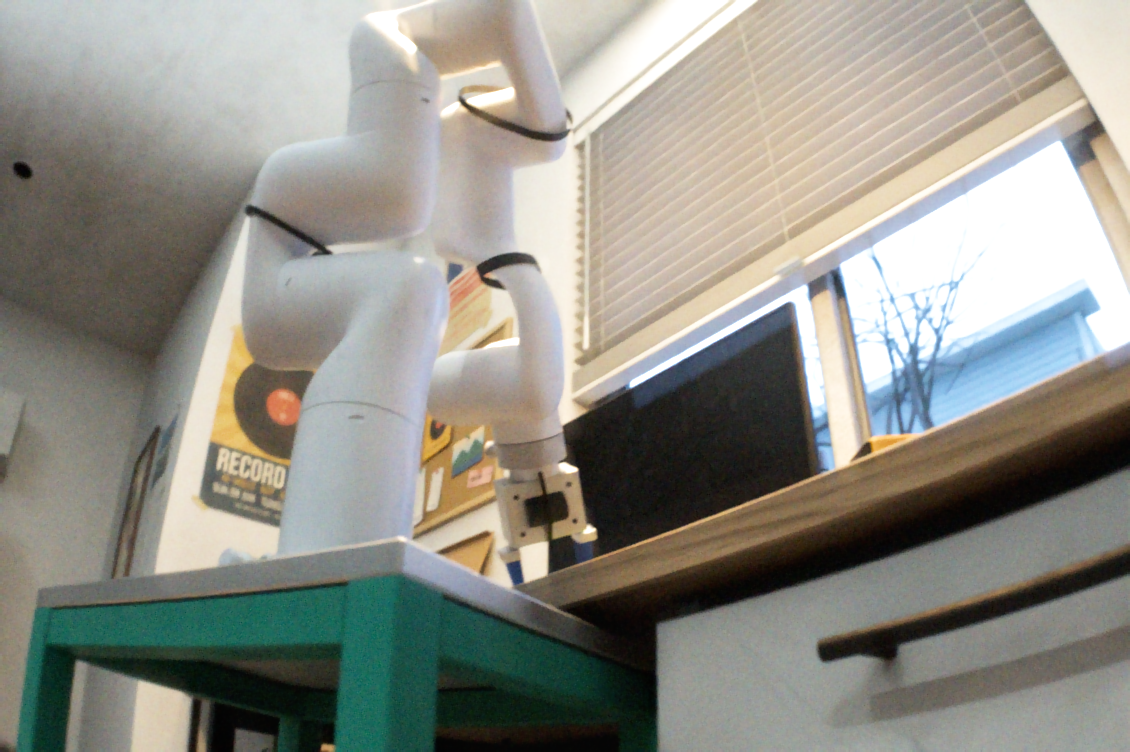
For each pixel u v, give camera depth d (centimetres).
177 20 219.5
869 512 33.7
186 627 36.9
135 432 371.7
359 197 61.6
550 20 230.7
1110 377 25.9
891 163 137.2
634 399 129.5
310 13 223.8
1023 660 27.3
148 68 235.6
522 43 68.9
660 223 187.8
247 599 35.4
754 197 161.0
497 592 37.1
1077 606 26.3
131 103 248.7
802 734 34.4
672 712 41.2
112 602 41.6
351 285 59.6
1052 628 26.8
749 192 165.3
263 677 61.7
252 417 243.4
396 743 28.3
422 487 226.0
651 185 195.0
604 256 199.6
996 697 27.7
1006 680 27.6
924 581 32.5
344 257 61.6
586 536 89.4
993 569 30.0
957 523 35.3
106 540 352.4
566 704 44.5
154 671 52.4
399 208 62.5
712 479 110.0
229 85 247.1
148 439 290.6
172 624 37.6
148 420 330.2
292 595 34.0
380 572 31.8
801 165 152.2
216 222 310.8
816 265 142.8
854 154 142.5
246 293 60.3
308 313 59.7
